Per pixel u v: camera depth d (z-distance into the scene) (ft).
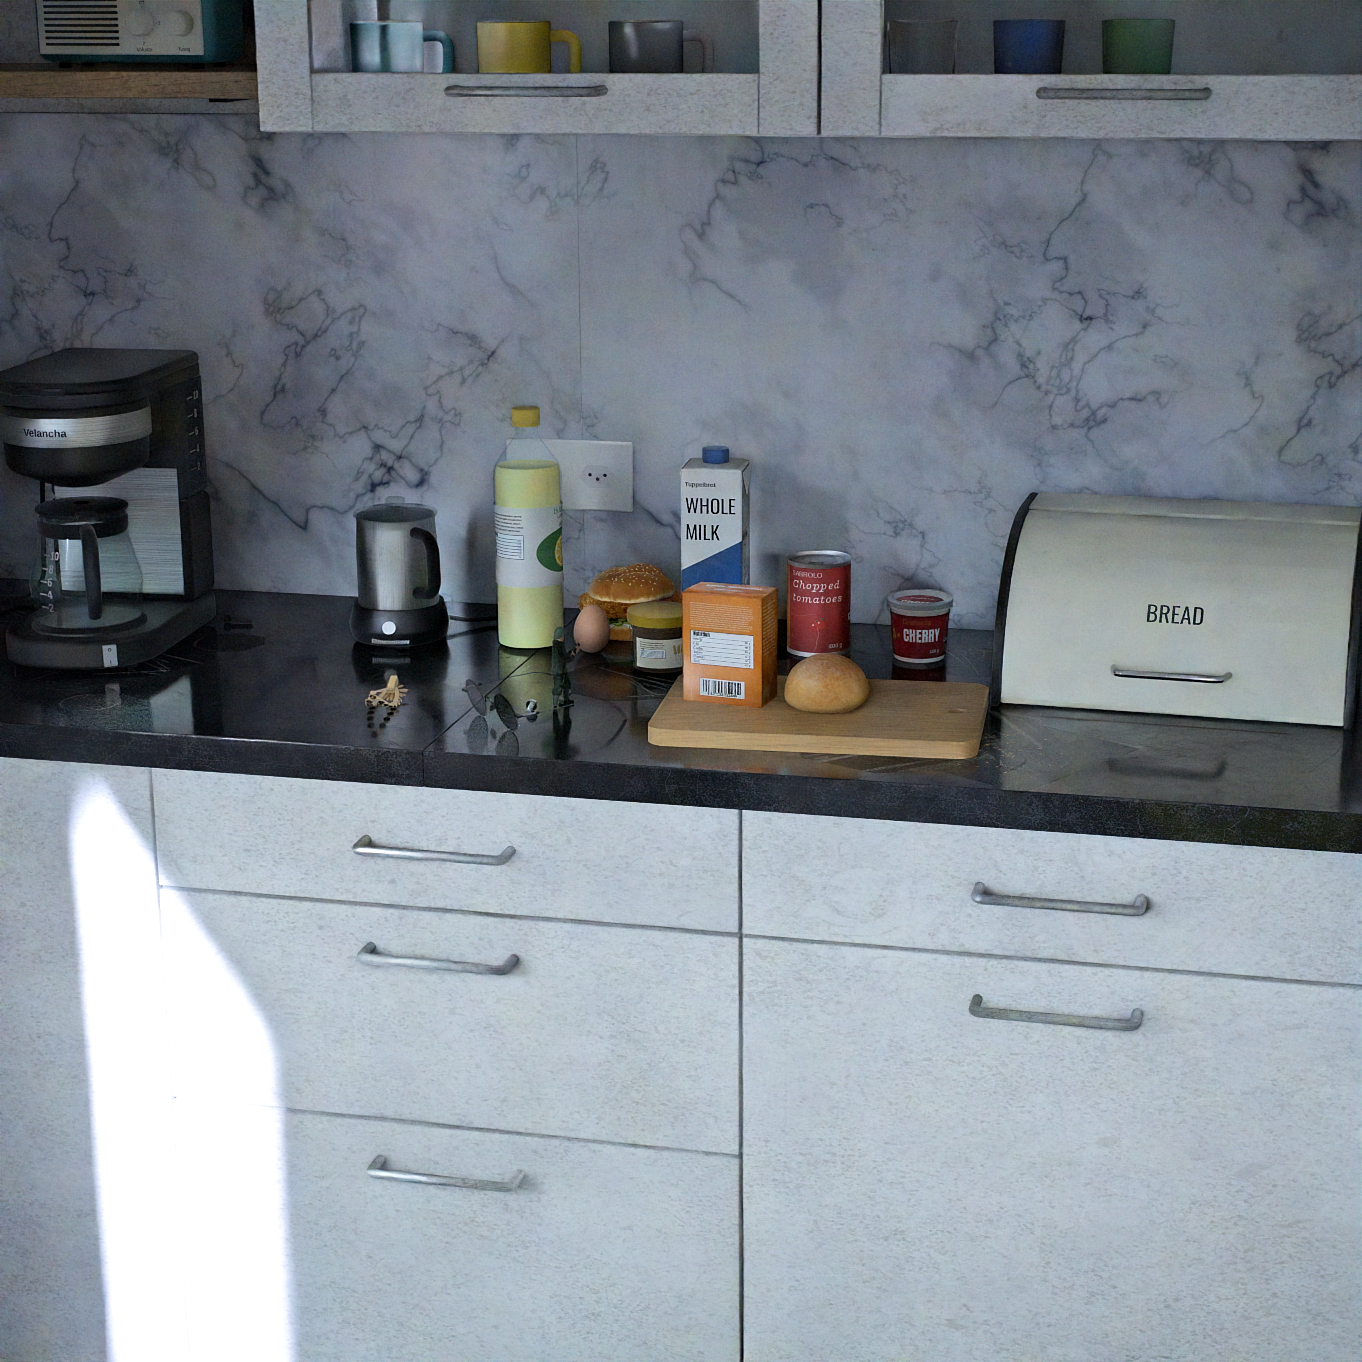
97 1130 9.604
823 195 9.897
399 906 9.077
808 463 10.191
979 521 10.086
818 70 8.723
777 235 9.981
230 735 8.913
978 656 9.819
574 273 10.218
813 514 10.242
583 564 10.533
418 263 10.364
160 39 9.859
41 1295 9.866
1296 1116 8.449
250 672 9.692
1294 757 8.564
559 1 9.959
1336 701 8.850
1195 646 8.973
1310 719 8.897
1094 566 9.175
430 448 10.562
